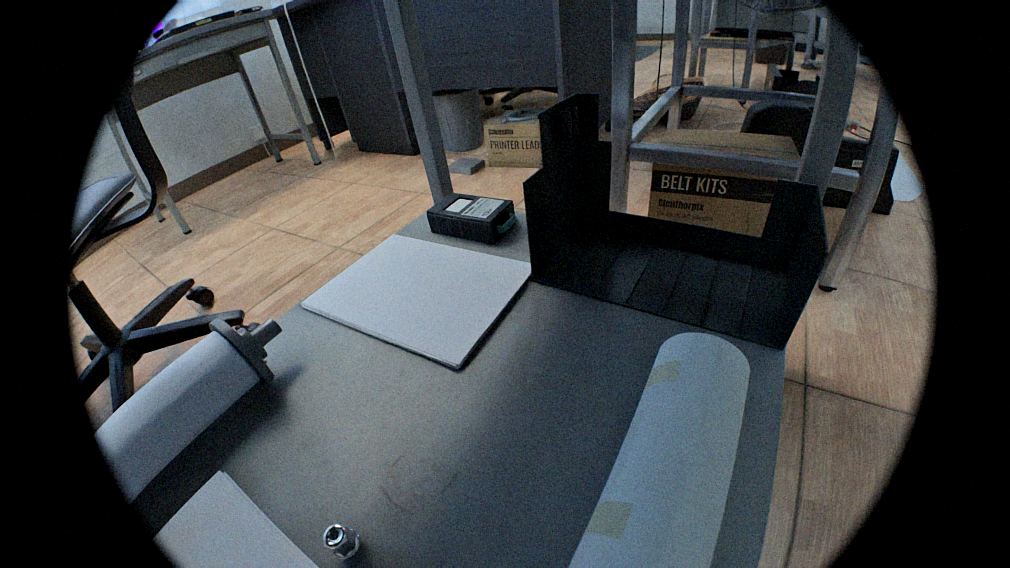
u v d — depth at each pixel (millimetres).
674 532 205
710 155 711
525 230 662
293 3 1385
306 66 1746
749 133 911
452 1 1196
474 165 1477
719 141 883
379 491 330
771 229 466
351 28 1472
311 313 552
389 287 563
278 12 1456
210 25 1254
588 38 1266
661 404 279
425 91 658
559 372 411
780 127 926
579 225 631
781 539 411
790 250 466
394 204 1352
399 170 1635
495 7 1139
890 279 731
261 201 1595
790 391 574
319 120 1994
